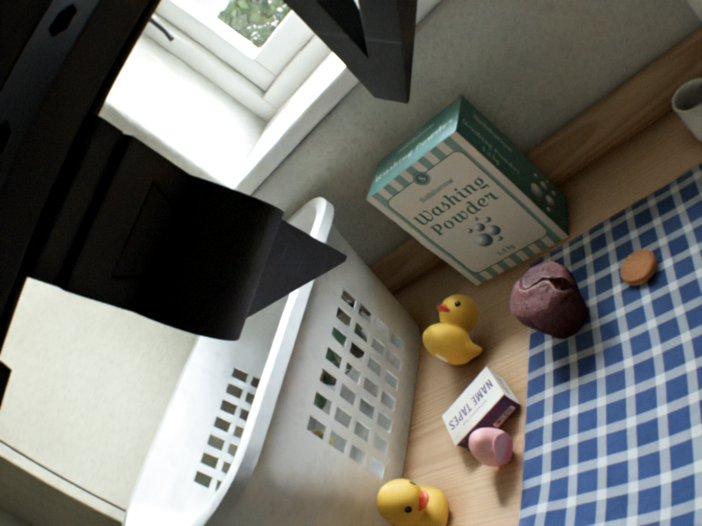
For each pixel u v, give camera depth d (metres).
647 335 0.530
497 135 0.721
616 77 0.685
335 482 0.634
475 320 0.734
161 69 0.999
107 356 0.921
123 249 0.065
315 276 0.125
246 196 0.072
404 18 0.120
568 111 0.741
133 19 0.057
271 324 1.049
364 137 0.844
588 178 0.762
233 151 1.020
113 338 0.944
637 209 0.639
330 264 0.133
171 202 0.070
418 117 0.801
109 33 0.055
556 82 0.714
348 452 0.669
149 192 0.066
